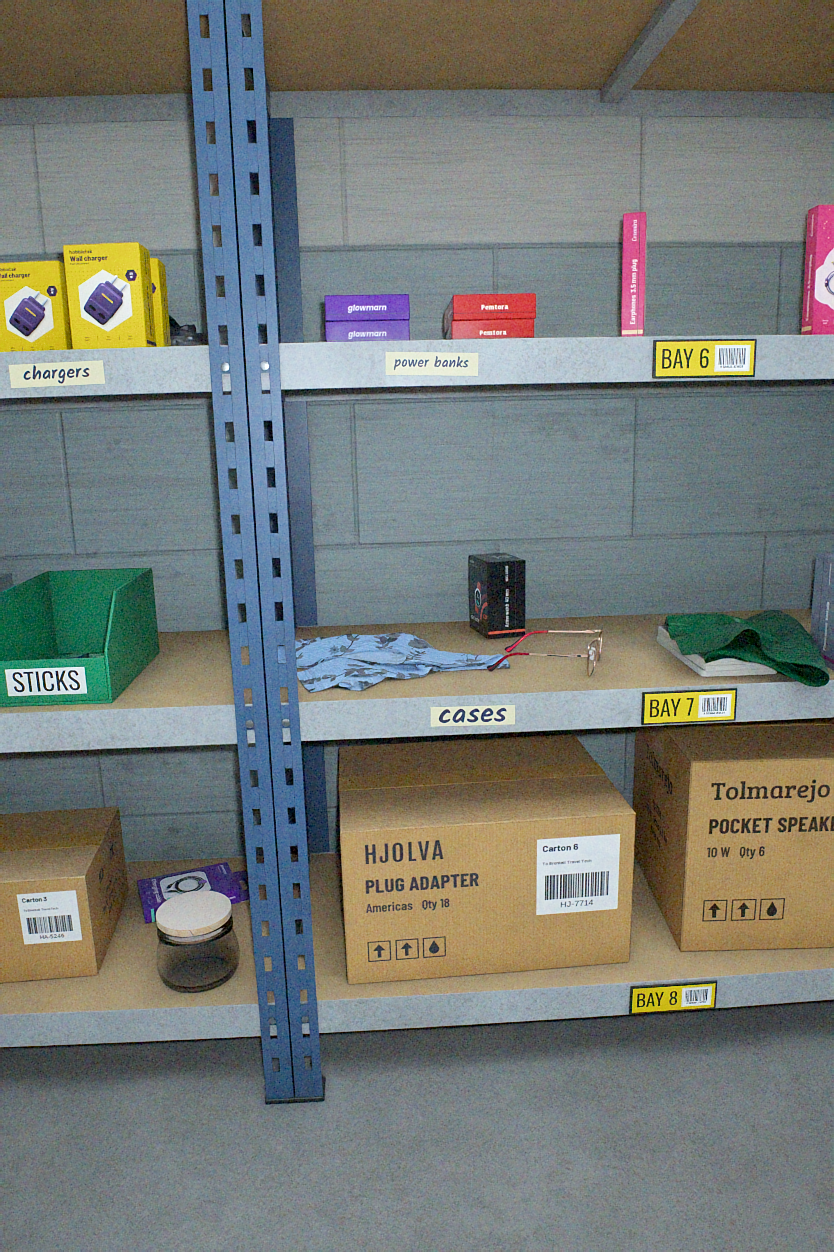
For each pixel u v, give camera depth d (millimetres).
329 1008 1100
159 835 1482
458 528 1393
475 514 1390
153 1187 998
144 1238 932
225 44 852
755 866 1148
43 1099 1137
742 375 949
